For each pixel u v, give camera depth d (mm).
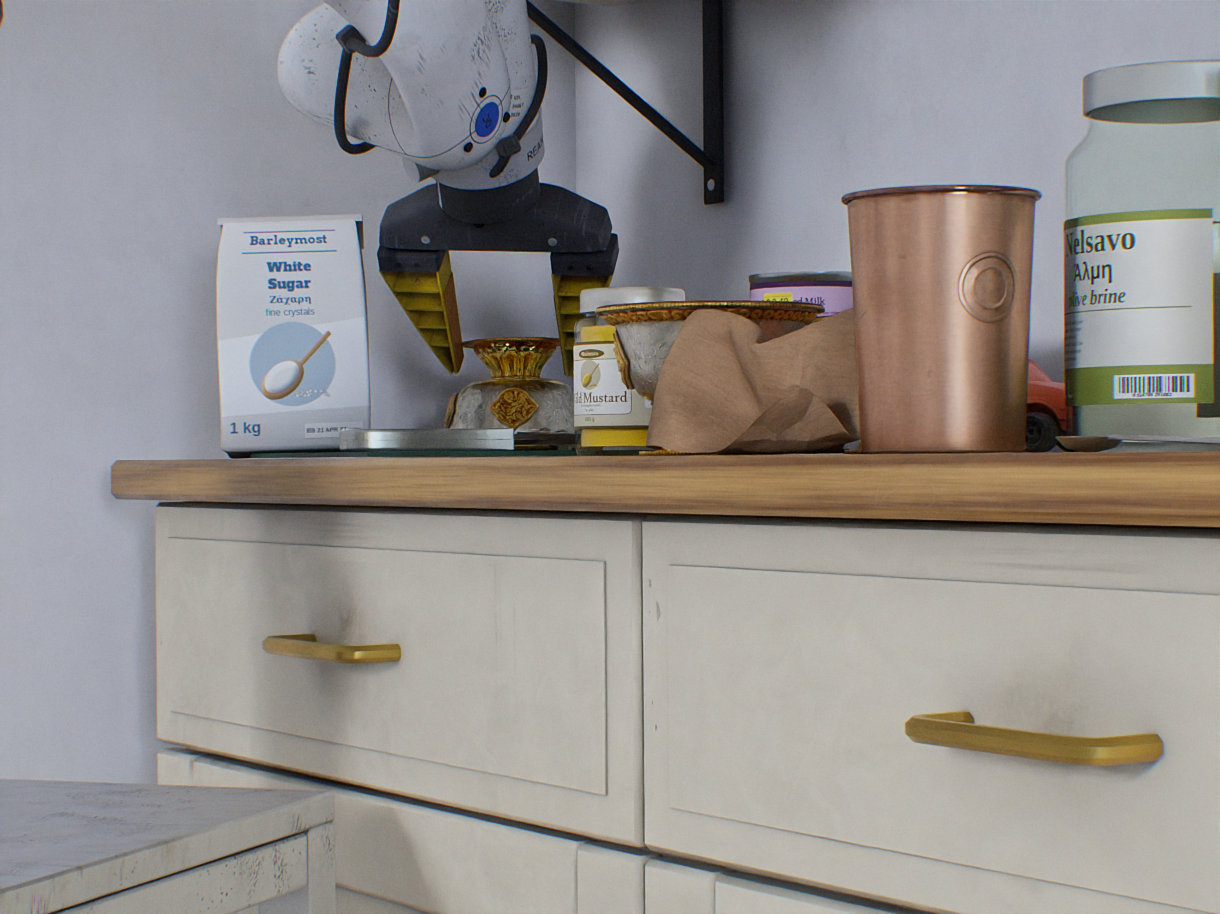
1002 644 980
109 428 1714
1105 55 1448
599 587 1216
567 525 1242
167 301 1737
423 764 1363
